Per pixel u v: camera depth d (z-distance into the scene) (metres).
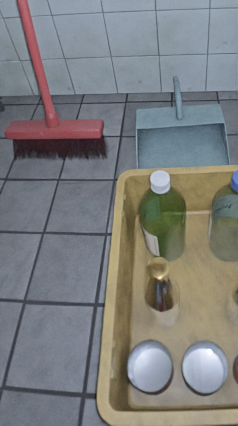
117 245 0.575
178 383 0.536
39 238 0.756
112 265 0.549
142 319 0.616
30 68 1.062
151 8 0.909
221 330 0.595
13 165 0.921
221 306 0.626
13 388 0.541
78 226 0.776
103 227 0.771
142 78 1.082
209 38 0.972
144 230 0.628
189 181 0.702
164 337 0.591
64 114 1.068
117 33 0.967
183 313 0.621
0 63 1.051
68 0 0.896
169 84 1.097
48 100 0.829
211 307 0.626
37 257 0.724
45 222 0.788
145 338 0.591
